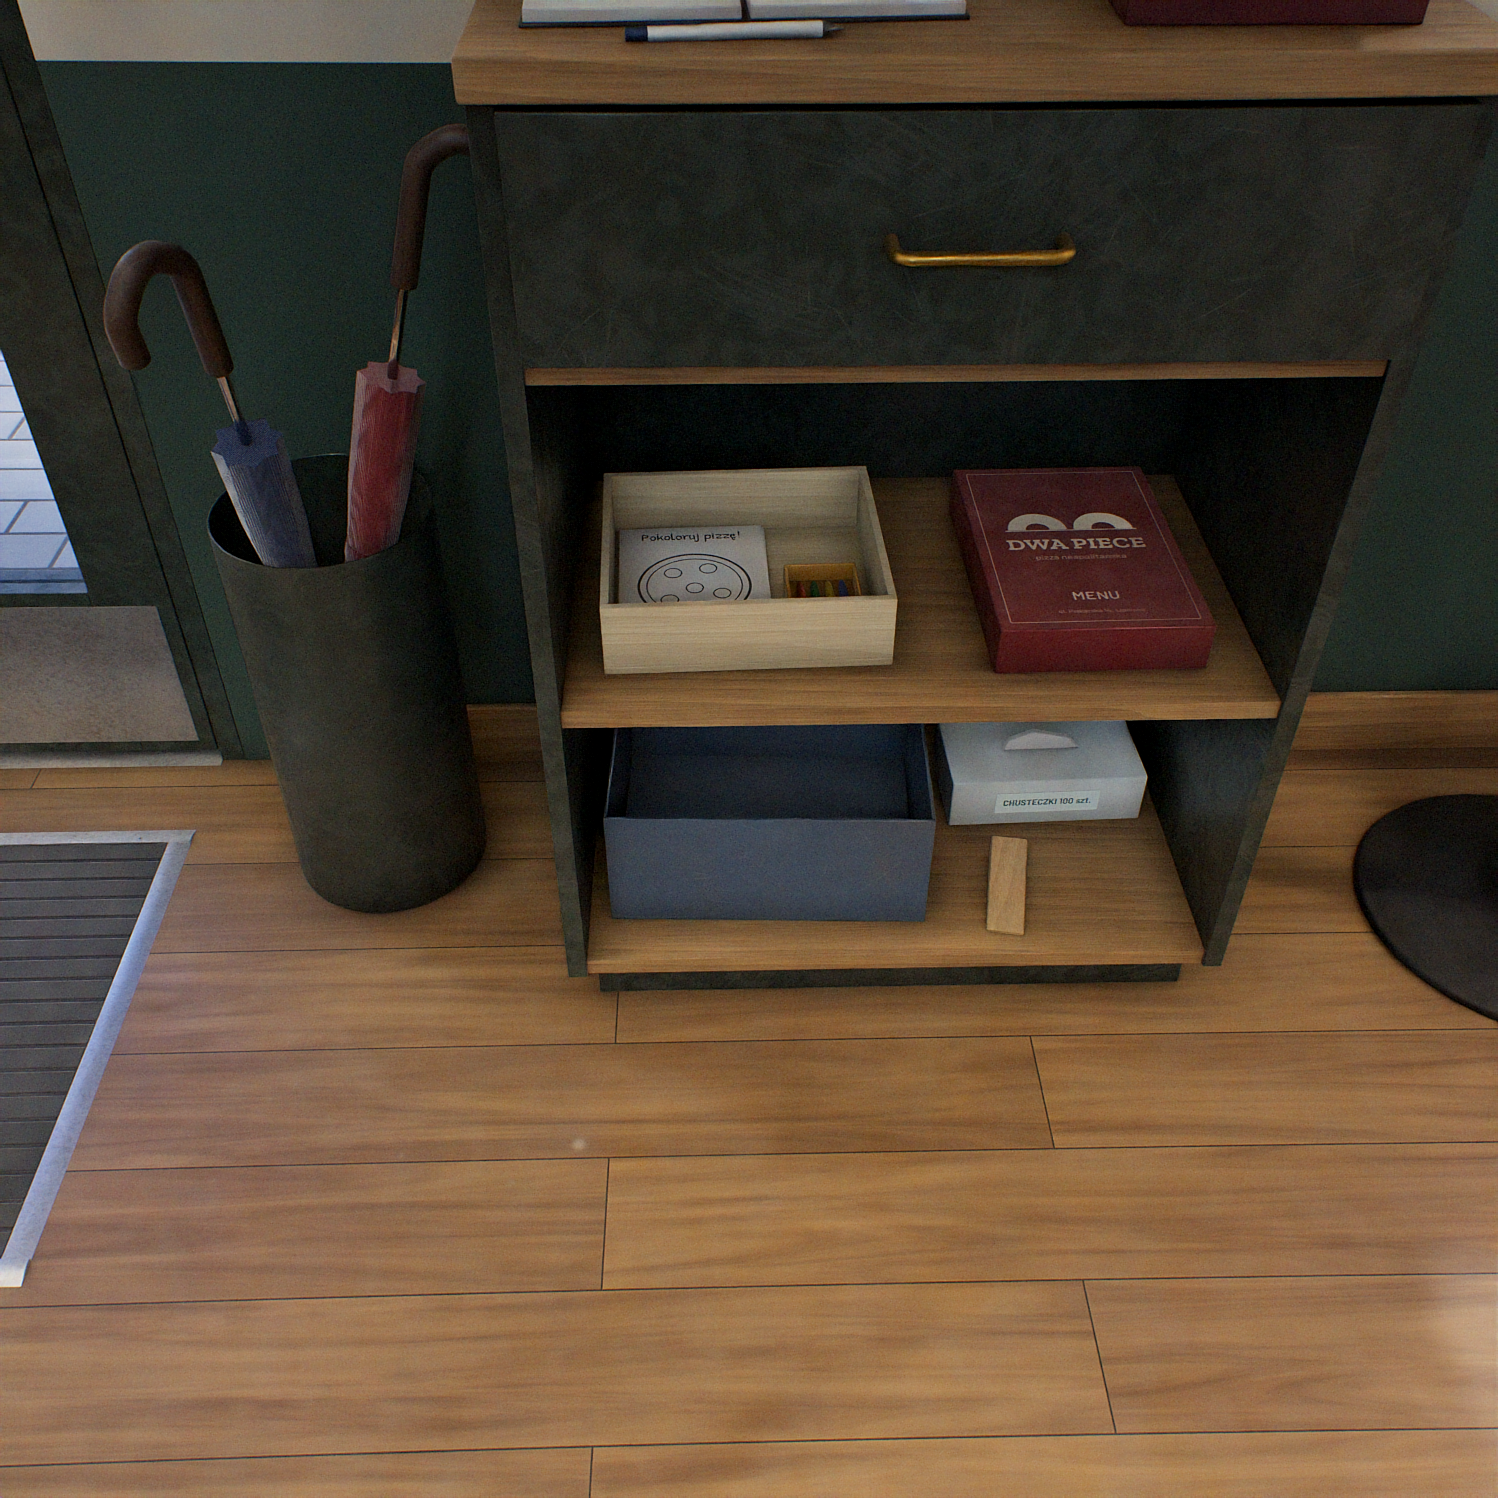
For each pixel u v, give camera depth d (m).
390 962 1.644
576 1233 1.390
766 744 1.773
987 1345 1.308
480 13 1.012
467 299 1.508
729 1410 1.263
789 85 0.953
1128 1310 1.334
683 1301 1.338
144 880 1.733
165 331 1.522
